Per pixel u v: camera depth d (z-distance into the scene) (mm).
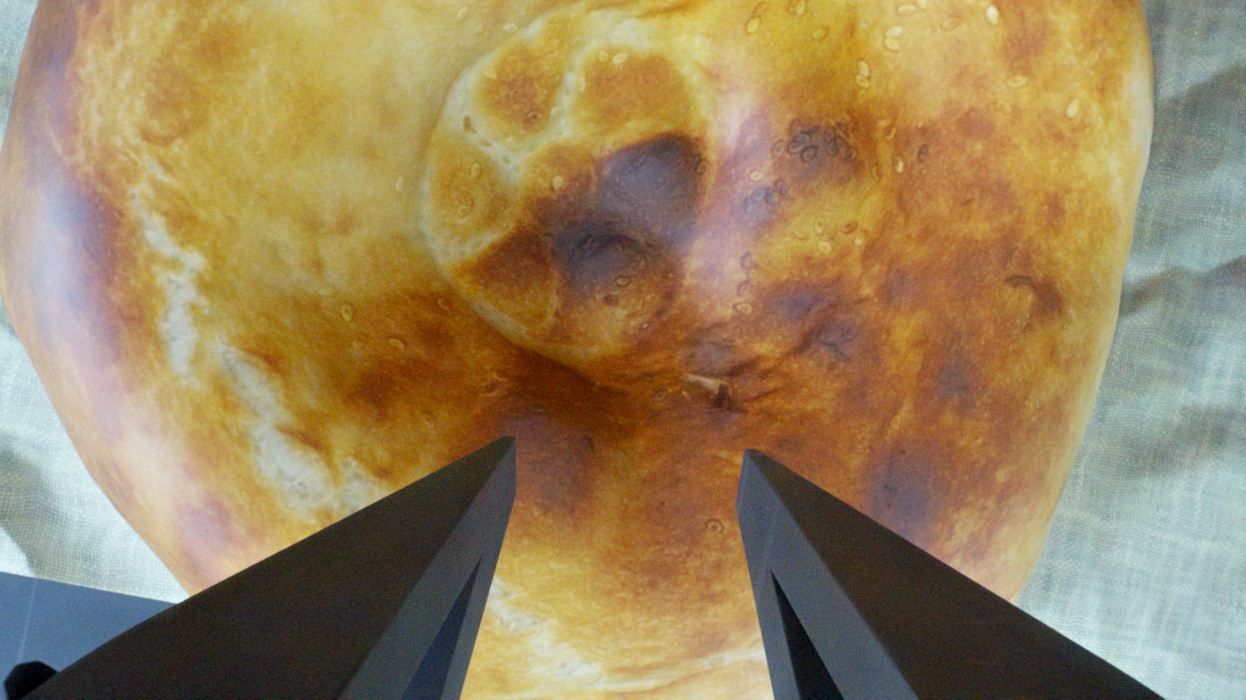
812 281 176
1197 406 212
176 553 150
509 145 175
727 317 178
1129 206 173
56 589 193
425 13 156
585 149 180
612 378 177
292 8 147
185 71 143
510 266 179
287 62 148
